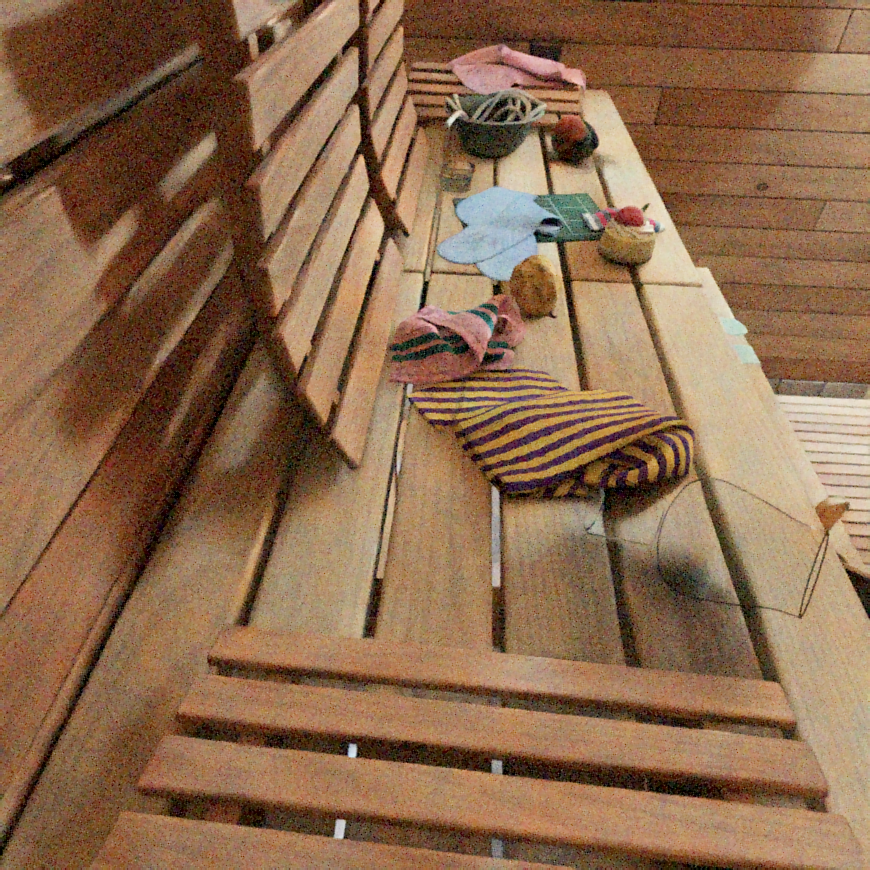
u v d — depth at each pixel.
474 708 0.384
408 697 0.389
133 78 0.393
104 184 0.368
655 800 0.336
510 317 0.758
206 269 0.611
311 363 0.537
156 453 0.532
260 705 0.378
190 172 0.478
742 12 1.475
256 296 0.509
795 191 1.742
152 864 0.296
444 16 1.521
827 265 1.881
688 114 1.630
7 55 0.286
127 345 0.476
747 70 1.554
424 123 1.327
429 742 0.362
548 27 1.522
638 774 0.356
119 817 0.315
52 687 0.410
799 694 0.437
